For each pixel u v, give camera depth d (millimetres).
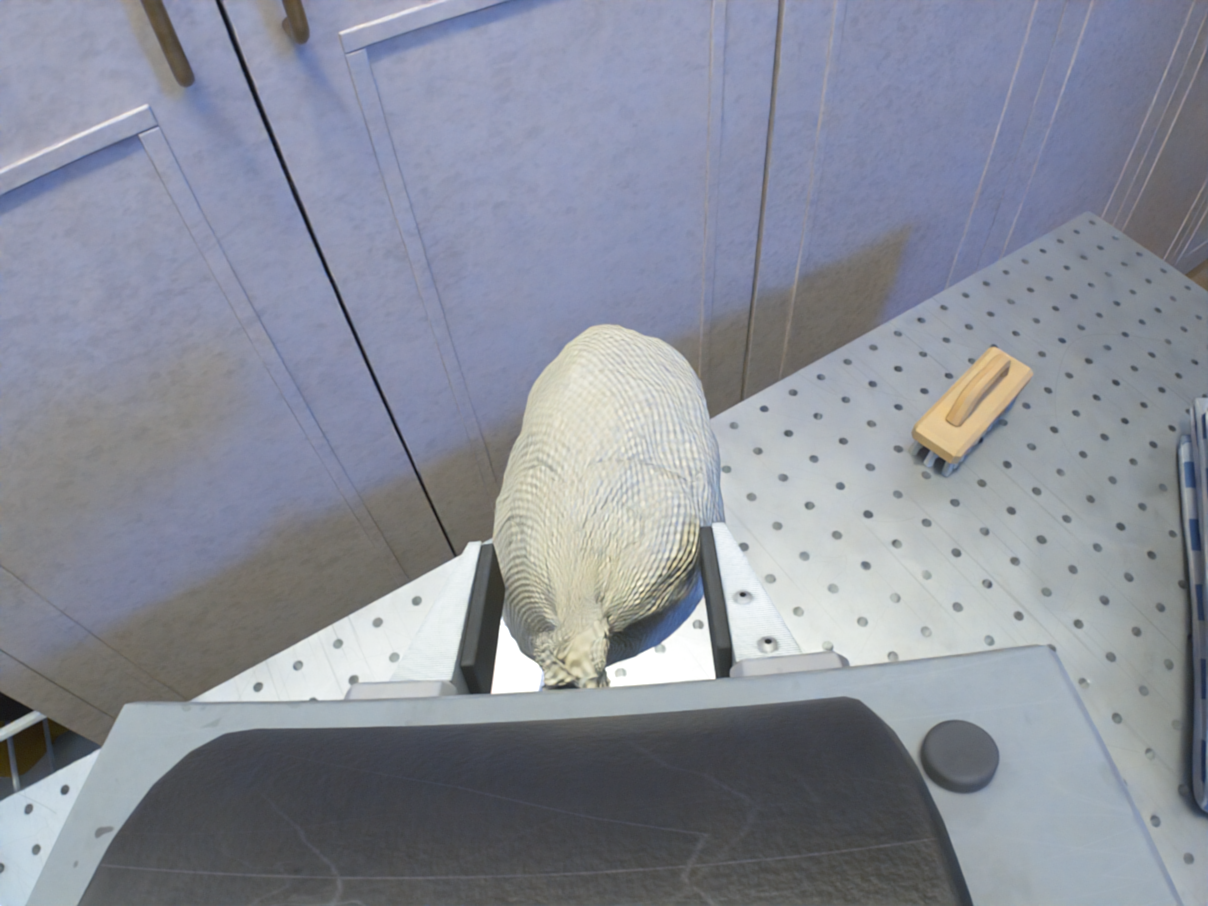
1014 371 469
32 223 343
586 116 491
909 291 904
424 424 607
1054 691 60
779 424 492
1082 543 425
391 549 694
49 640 530
